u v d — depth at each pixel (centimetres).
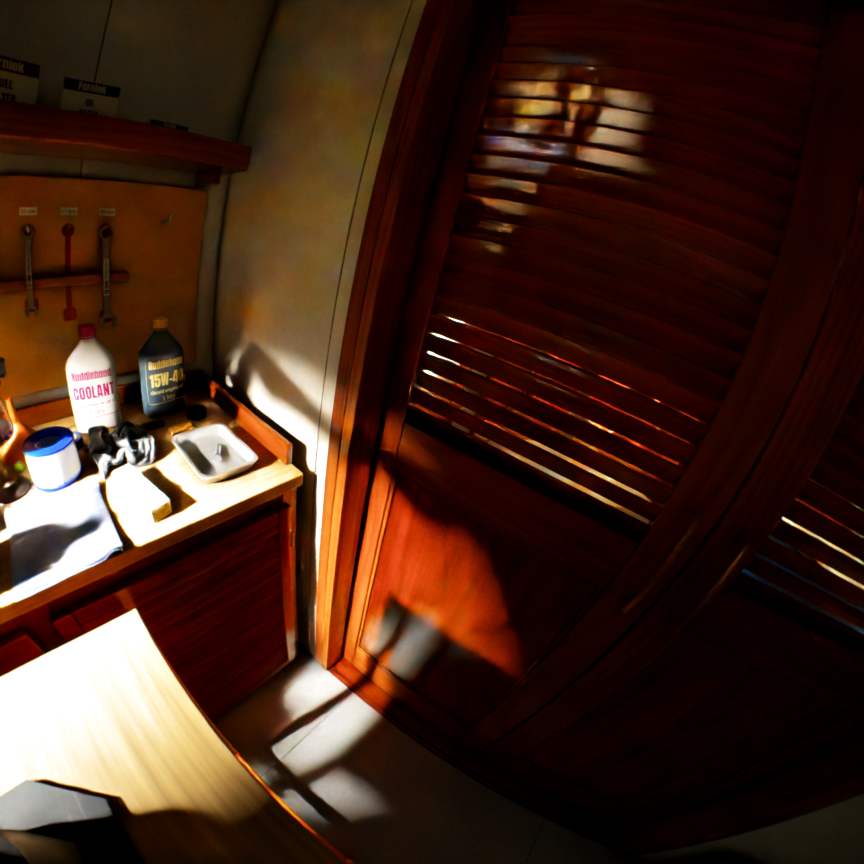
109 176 46.4
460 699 83.1
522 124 41.6
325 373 64.9
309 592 93.6
